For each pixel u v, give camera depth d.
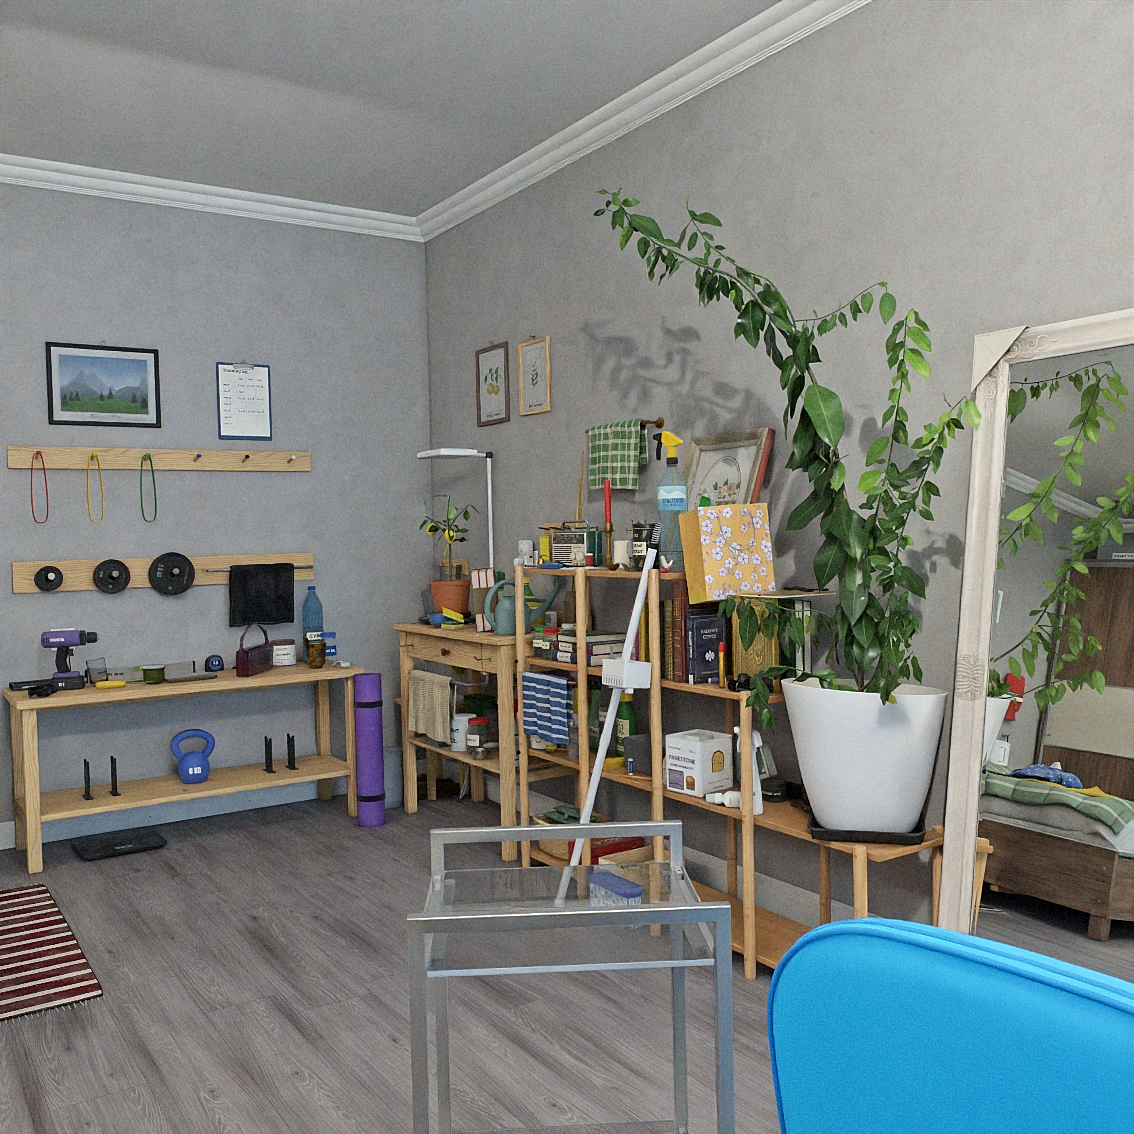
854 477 2.941
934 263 2.698
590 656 3.421
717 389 3.392
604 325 3.885
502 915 1.003
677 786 3.044
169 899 3.498
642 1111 2.160
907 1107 0.621
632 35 3.170
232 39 3.137
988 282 2.573
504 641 3.777
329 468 4.823
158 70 3.332
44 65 3.279
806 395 2.571
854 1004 0.635
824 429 2.531
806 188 3.046
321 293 4.789
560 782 4.253
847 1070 0.656
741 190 3.266
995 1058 0.560
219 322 4.545
